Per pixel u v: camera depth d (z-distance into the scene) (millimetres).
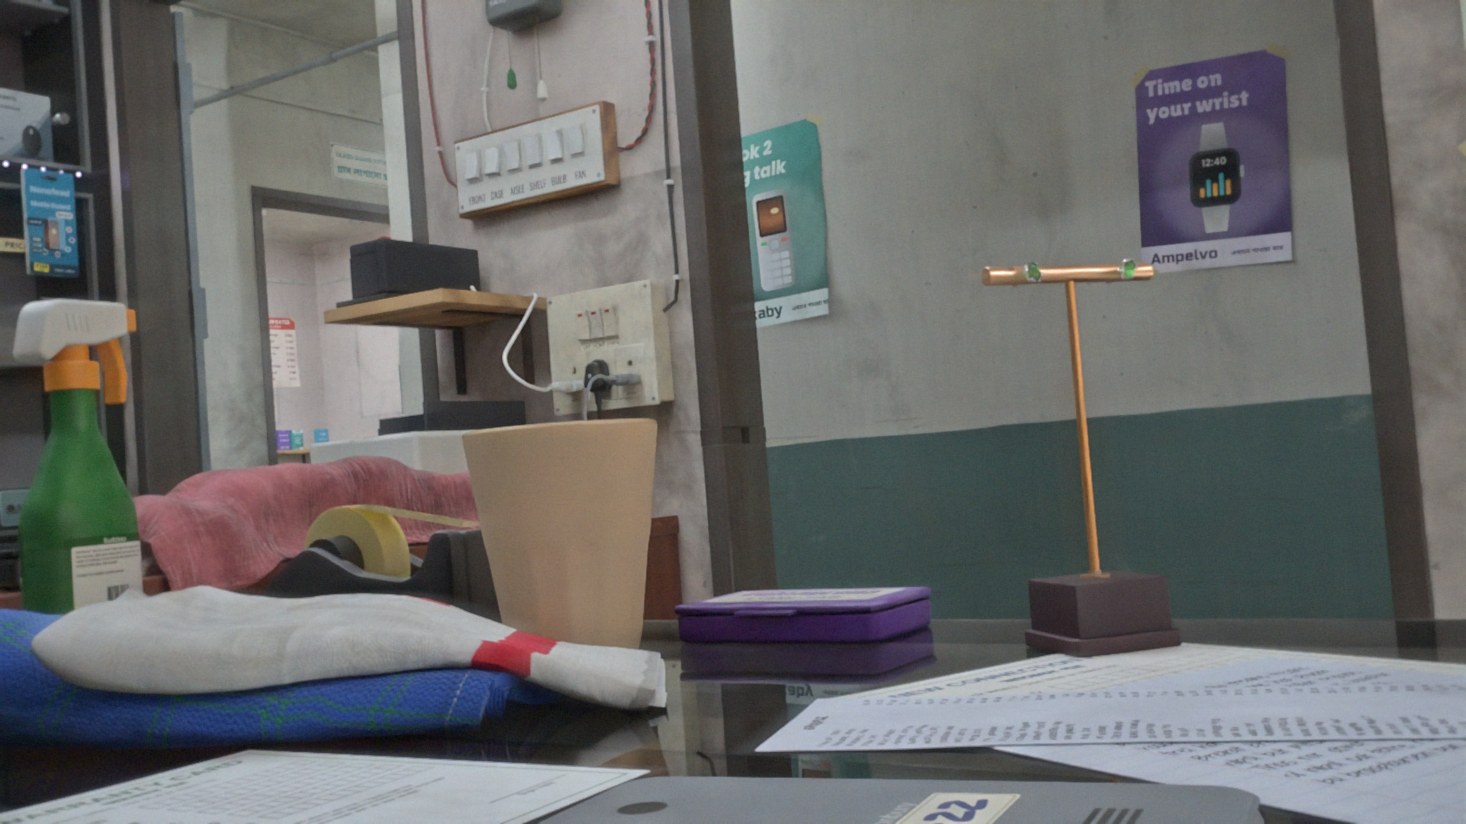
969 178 2704
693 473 1849
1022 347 2643
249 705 430
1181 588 2476
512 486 564
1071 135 2587
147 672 423
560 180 1937
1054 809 229
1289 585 2373
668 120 1870
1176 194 2477
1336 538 2331
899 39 2789
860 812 239
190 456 2616
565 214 1975
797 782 266
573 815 256
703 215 1834
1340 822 262
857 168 2844
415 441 1754
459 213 2055
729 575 1812
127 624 442
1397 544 1363
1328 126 2335
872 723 390
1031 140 2632
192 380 2634
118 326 956
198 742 432
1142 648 487
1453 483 1339
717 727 406
